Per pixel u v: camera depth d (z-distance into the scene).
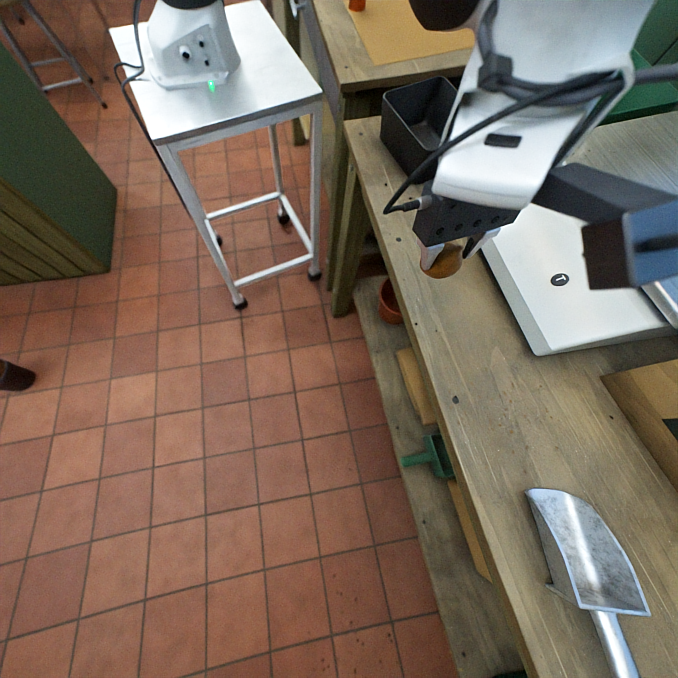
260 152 1.812
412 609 0.964
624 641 0.278
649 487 0.354
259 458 1.138
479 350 0.419
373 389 1.239
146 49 0.750
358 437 1.165
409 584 0.987
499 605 0.782
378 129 0.607
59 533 1.055
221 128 0.669
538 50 0.170
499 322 0.436
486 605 0.781
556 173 0.197
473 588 0.793
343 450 1.147
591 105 0.192
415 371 0.990
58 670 0.929
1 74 1.100
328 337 1.332
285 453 1.144
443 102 0.558
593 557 0.321
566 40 0.165
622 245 0.164
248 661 0.923
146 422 1.194
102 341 1.333
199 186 1.704
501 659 0.746
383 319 1.086
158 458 1.141
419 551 1.020
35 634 0.960
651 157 0.412
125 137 1.865
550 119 0.188
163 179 1.727
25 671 0.930
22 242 1.216
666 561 0.328
